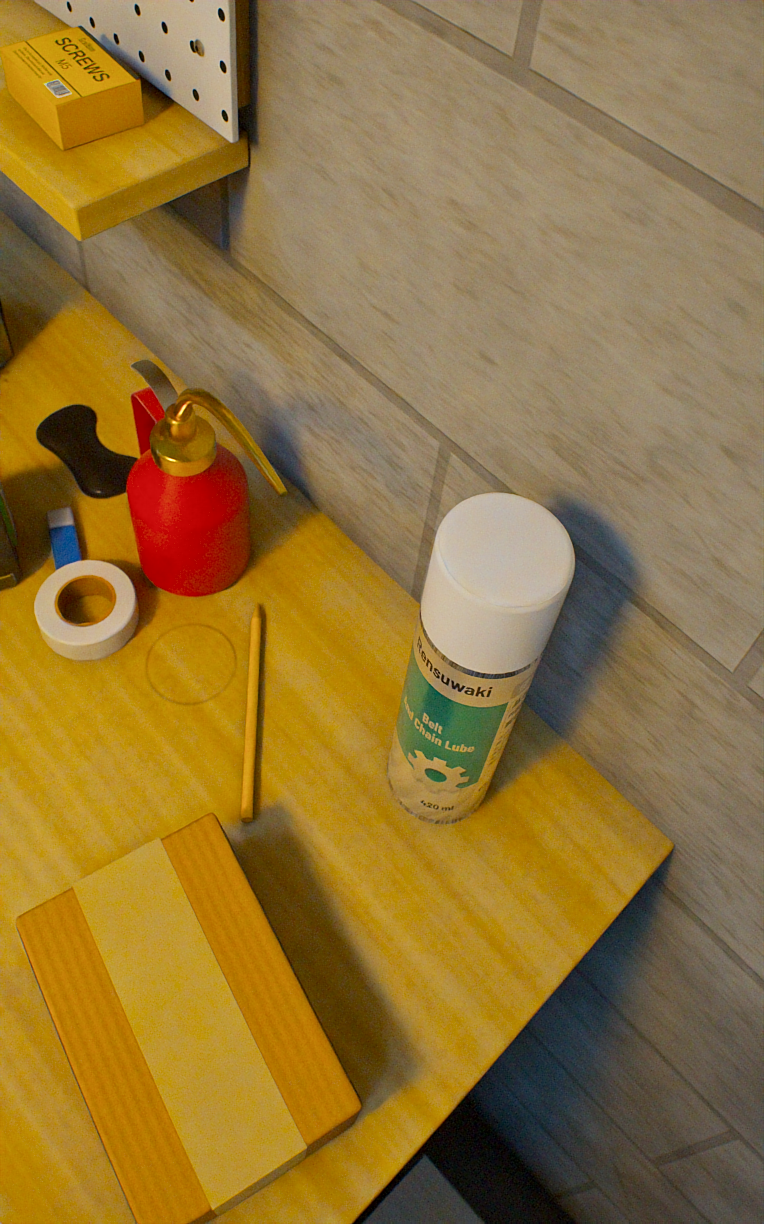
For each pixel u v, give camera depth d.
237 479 0.603
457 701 0.455
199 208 0.605
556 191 0.391
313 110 0.476
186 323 0.701
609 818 0.579
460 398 0.507
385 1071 0.489
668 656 0.489
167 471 0.572
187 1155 0.416
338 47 0.440
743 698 0.463
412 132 0.434
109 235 0.721
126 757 0.574
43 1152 0.454
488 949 0.529
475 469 0.529
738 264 0.347
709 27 0.307
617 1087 0.840
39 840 0.541
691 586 0.450
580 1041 0.849
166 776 0.569
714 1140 0.747
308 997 0.506
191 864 0.490
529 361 0.454
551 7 0.348
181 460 0.563
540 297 0.428
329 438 0.632
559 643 0.555
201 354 0.709
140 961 0.460
